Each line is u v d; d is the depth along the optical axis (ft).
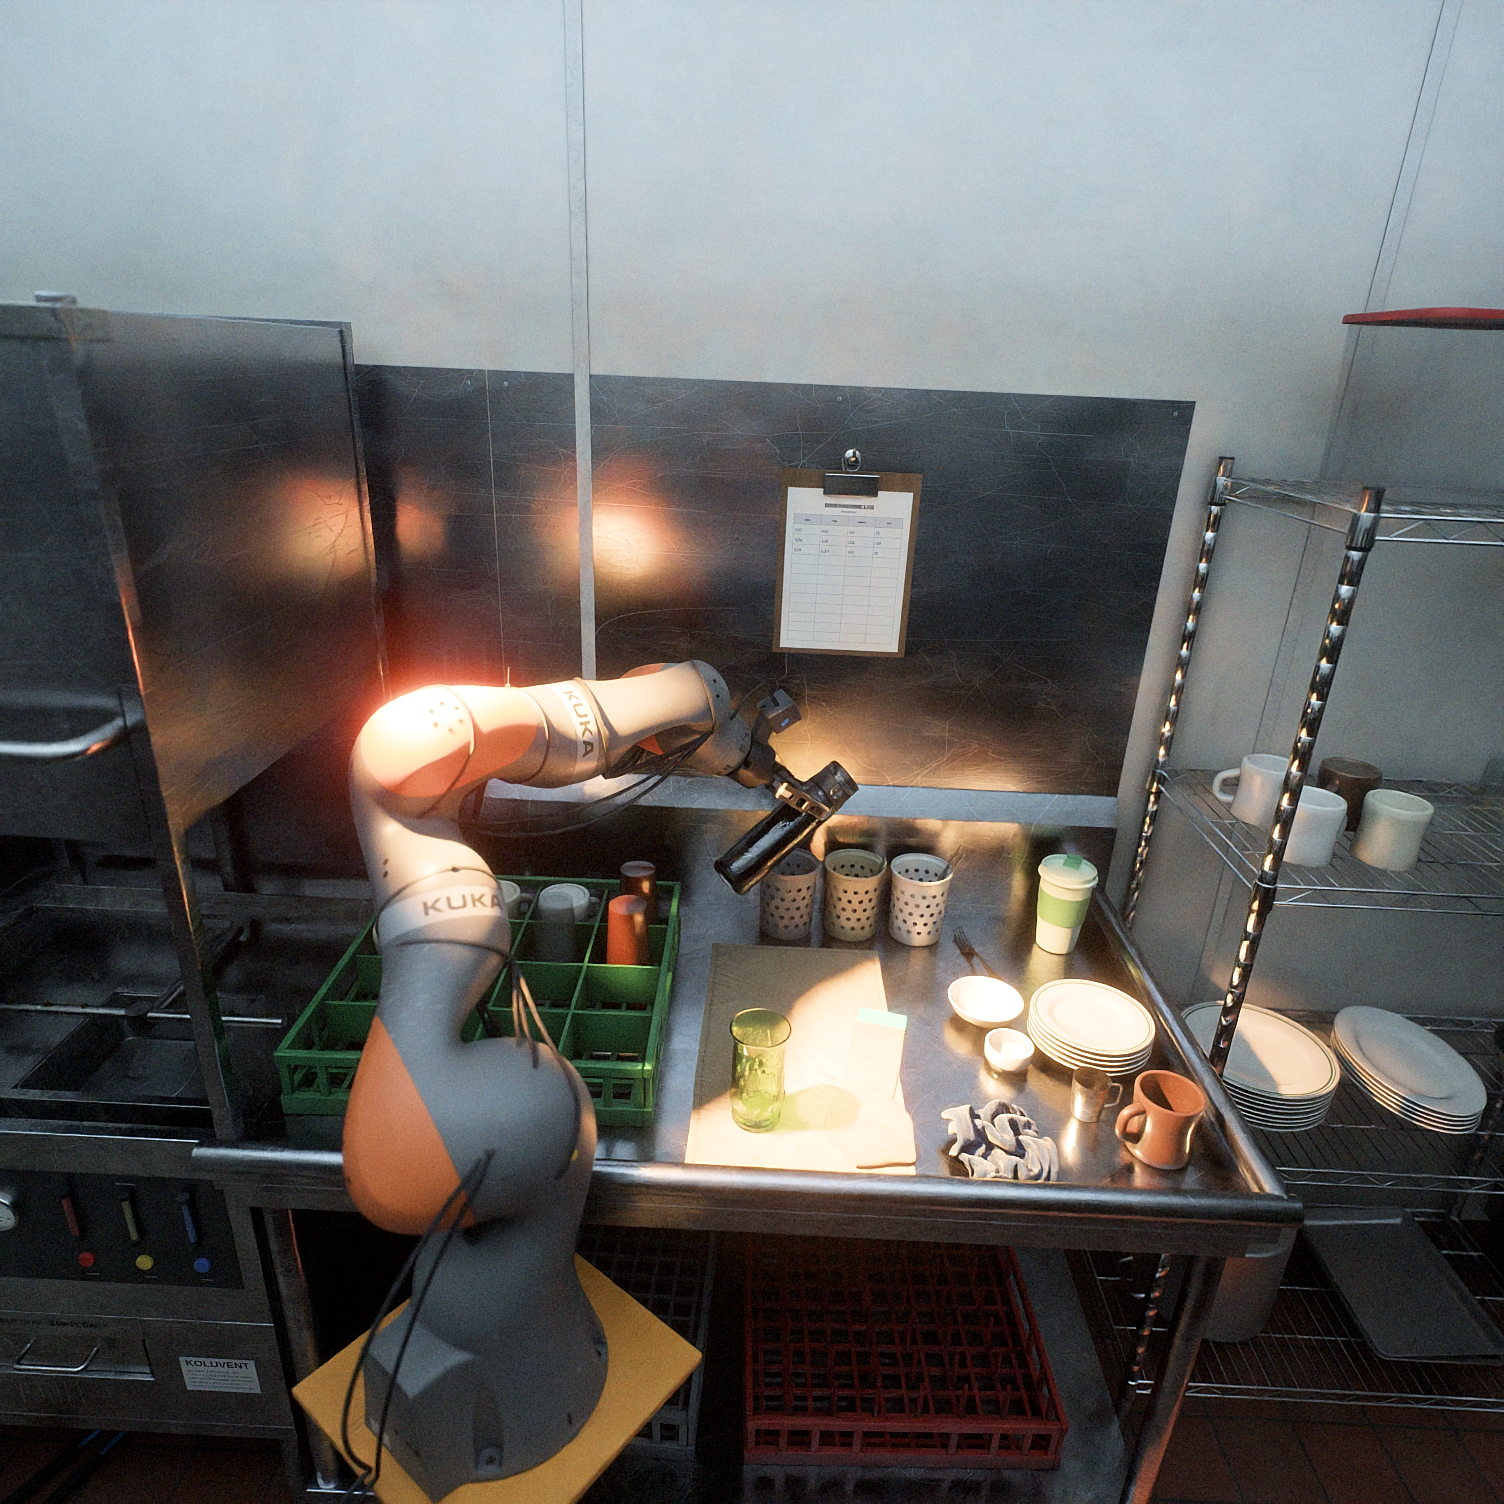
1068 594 5.441
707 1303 5.454
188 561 3.614
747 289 4.905
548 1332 3.355
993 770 5.854
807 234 4.805
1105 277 4.843
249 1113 4.293
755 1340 5.609
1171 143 4.621
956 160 4.670
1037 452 5.160
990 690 5.665
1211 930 6.229
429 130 4.679
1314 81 4.514
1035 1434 5.117
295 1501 5.179
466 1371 3.240
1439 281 4.812
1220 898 6.140
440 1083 3.028
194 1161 3.766
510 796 5.900
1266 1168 3.911
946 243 4.804
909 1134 4.326
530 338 5.017
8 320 2.892
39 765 3.200
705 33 4.504
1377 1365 6.433
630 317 4.967
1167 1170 4.204
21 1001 5.434
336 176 4.762
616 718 4.133
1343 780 4.963
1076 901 5.564
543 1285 3.275
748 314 4.948
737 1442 5.074
